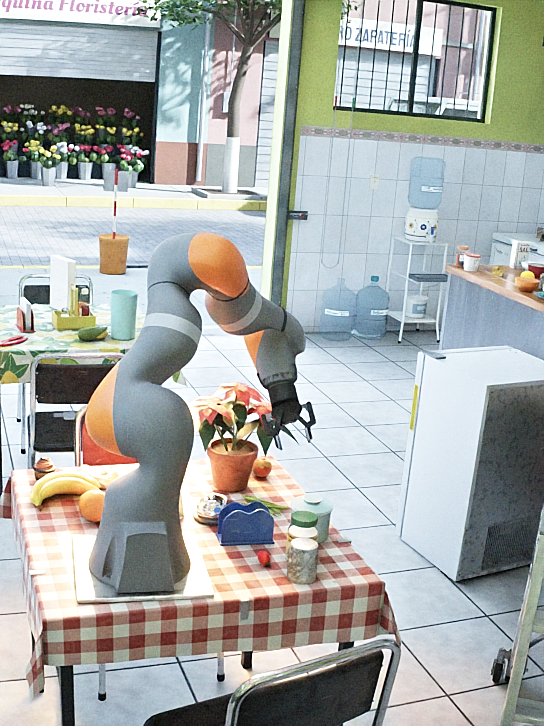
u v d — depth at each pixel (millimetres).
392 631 2146
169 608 1962
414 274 7063
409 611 3399
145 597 1977
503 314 4819
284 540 2311
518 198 7637
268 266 7111
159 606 1964
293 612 2072
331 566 2198
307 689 1698
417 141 7168
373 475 4639
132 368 2006
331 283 7269
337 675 1729
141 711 2711
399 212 7294
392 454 4934
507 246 7386
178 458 1971
